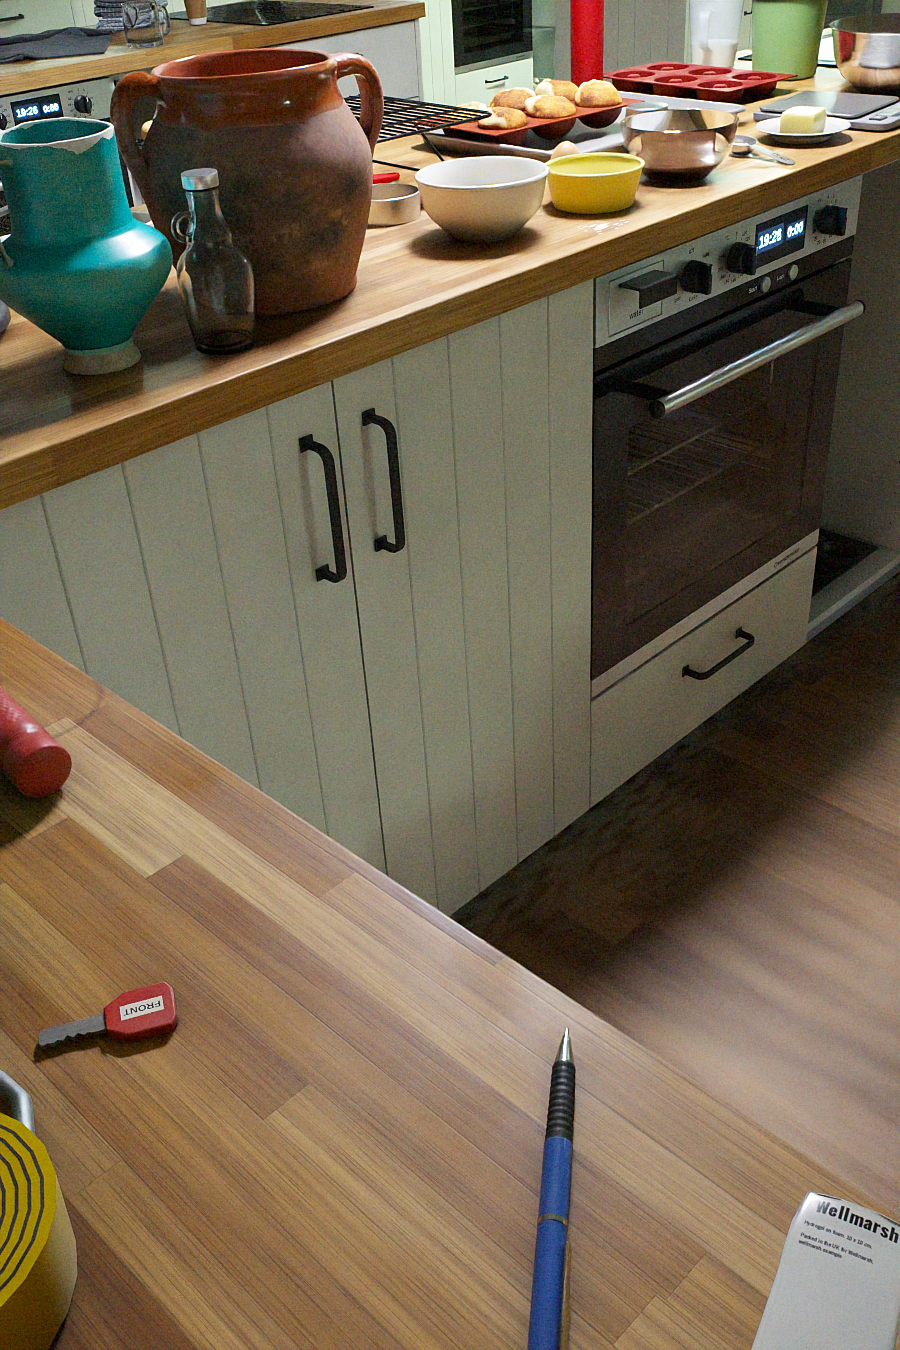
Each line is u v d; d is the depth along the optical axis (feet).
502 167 4.883
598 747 6.051
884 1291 0.946
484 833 5.609
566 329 4.756
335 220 3.998
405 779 5.052
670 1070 1.558
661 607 5.998
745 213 5.232
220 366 3.763
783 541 6.651
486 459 4.698
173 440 3.611
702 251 5.192
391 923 1.796
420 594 4.707
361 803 4.906
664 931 5.864
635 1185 1.429
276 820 1.999
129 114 3.849
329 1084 1.569
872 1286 0.949
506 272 4.391
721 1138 1.474
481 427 4.613
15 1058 1.632
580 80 6.911
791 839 6.337
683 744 7.036
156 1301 1.347
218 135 3.805
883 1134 4.904
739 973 5.626
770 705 7.295
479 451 4.653
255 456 3.909
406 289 4.294
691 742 7.047
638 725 6.252
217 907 1.843
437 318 4.185
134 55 9.803
